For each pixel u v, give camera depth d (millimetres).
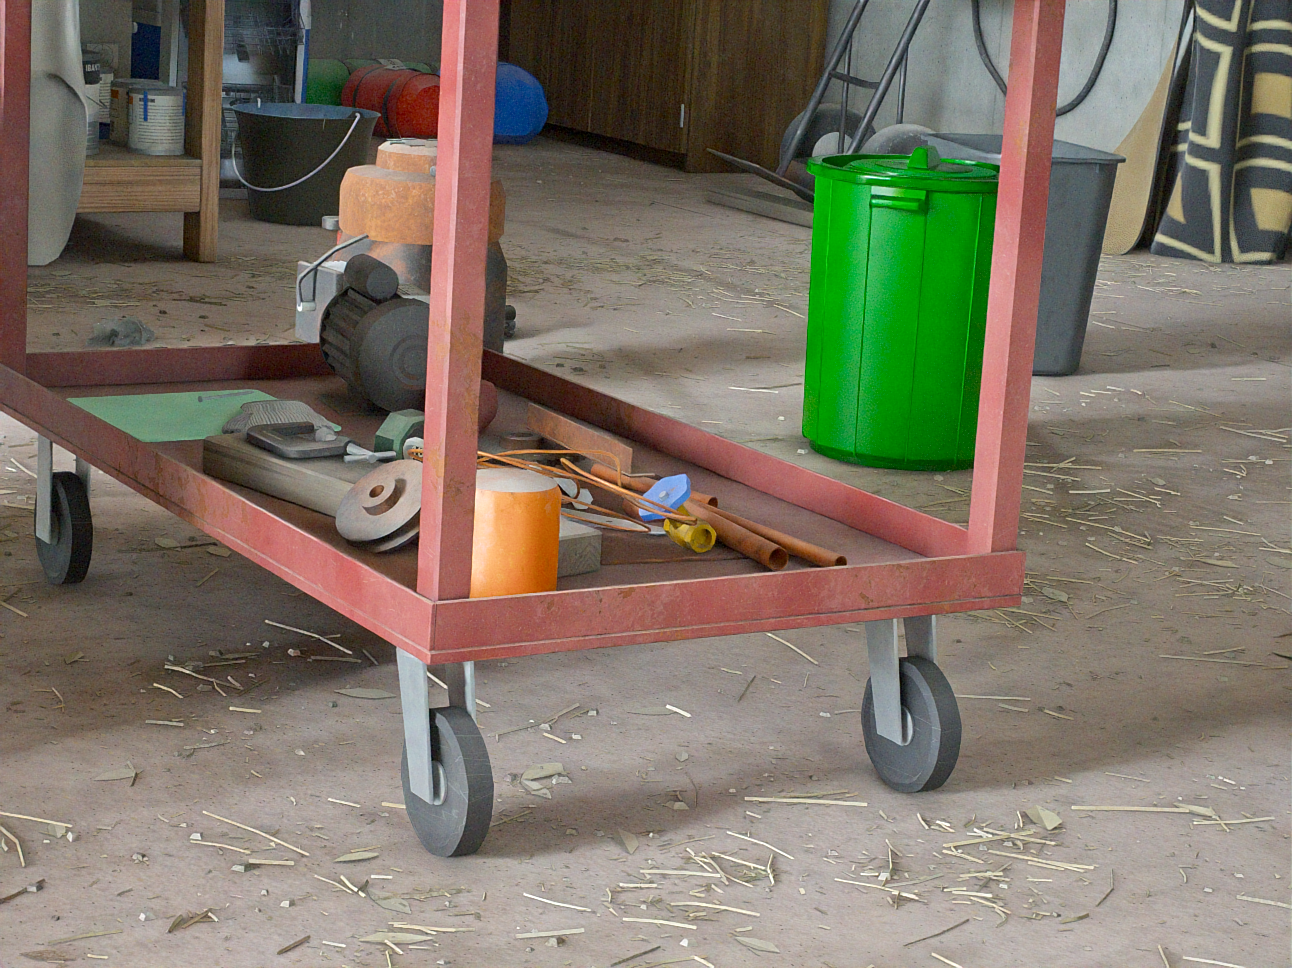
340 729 2761
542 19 8340
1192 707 3014
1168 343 5389
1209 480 4170
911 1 7566
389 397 3179
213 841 2435
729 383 4699
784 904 2372
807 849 2503
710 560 2669
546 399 3352
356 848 2440
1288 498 4081
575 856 2454
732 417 4416
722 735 2817
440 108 2253
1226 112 6486
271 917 2271
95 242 5814
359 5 8579
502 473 2465
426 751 2408
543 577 2442
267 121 6176
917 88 7566
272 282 5445
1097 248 4903
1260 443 4473
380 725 2781
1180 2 6680
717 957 2249
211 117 5576
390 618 2369
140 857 2380
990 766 2772
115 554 3363
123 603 3155
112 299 5140
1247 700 3053
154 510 3589
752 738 2813
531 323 5165
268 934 2238
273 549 2566
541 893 2362
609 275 5804
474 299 2272
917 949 2292
